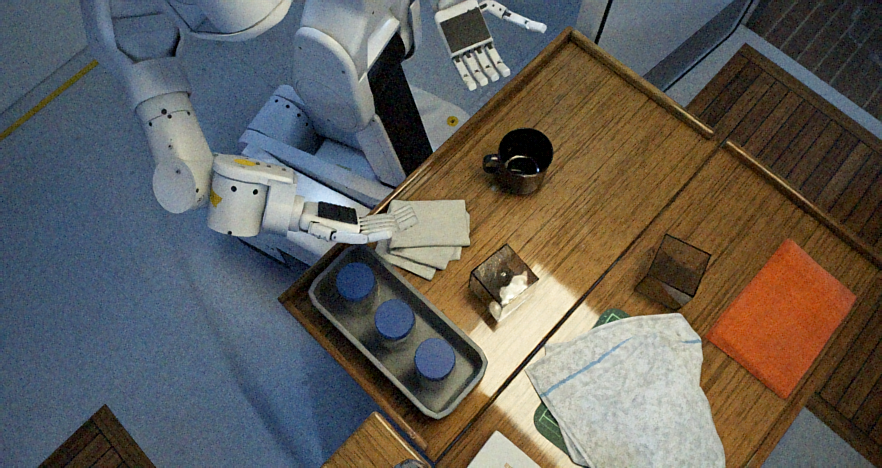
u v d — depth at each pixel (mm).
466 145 1171
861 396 1706
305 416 1719
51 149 2038
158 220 1939
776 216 1107
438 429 987
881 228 1885
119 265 1887
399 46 1159
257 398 1738
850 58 2113
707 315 1045
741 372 1010
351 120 1146
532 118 1189
